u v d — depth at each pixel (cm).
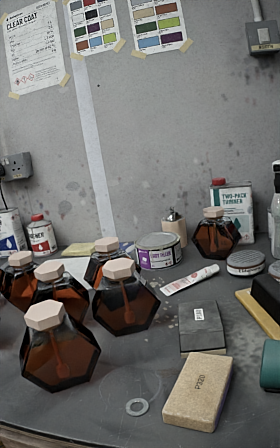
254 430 28.7
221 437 28.9
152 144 88.2
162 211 93.6
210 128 82.7
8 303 69.1
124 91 85.4
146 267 75.6
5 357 49.0
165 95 82.9
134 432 31.8
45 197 102.5
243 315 50.9
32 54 88.2
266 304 47.5
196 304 51.1
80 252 93.5
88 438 31.6
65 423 34.2
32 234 95.5
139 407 35.6
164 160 88.7
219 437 29.0
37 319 37.0
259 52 70.4
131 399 37.2
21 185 103.6
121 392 38.7
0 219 97.6
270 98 75.9
